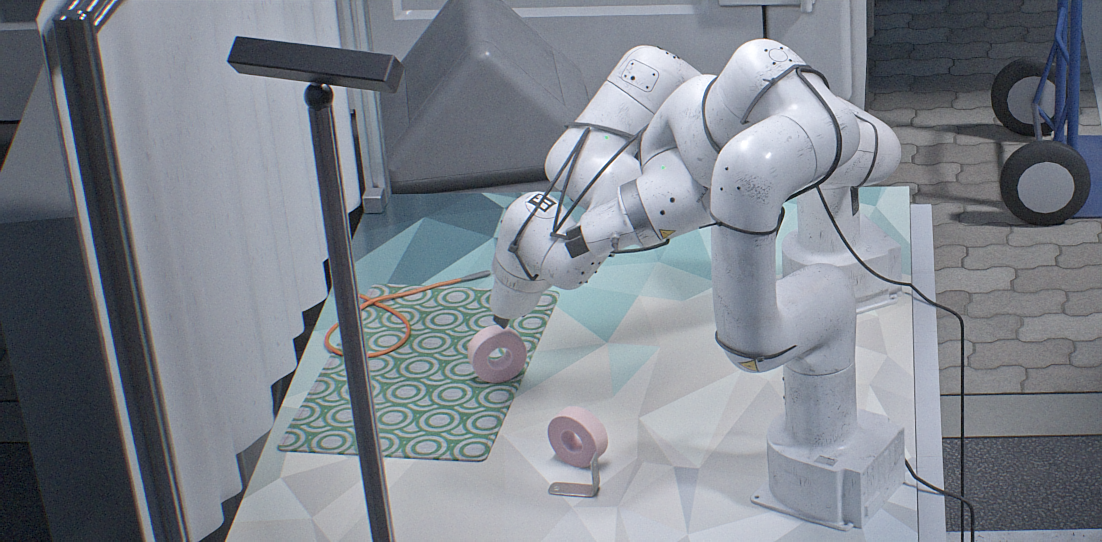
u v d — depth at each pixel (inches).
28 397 138.39
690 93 96.46
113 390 84.46
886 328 113.11
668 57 103.80
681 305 115.36
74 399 139.06
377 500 87.97
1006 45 230.13
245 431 103.36
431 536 97.41
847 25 168.07
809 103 91.46
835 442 97.92
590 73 169.09
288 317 109.12
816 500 97.82
